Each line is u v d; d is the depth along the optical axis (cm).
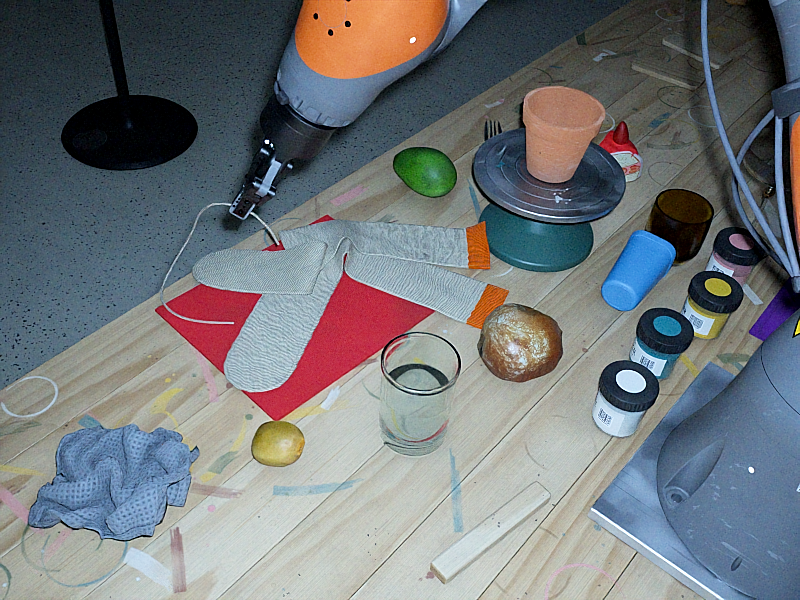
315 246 108.0
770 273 115.6
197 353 98.3
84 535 80.9
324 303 104.5
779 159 61.3
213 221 233.1
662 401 97.9
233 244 226.8
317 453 89.5
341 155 259.6
